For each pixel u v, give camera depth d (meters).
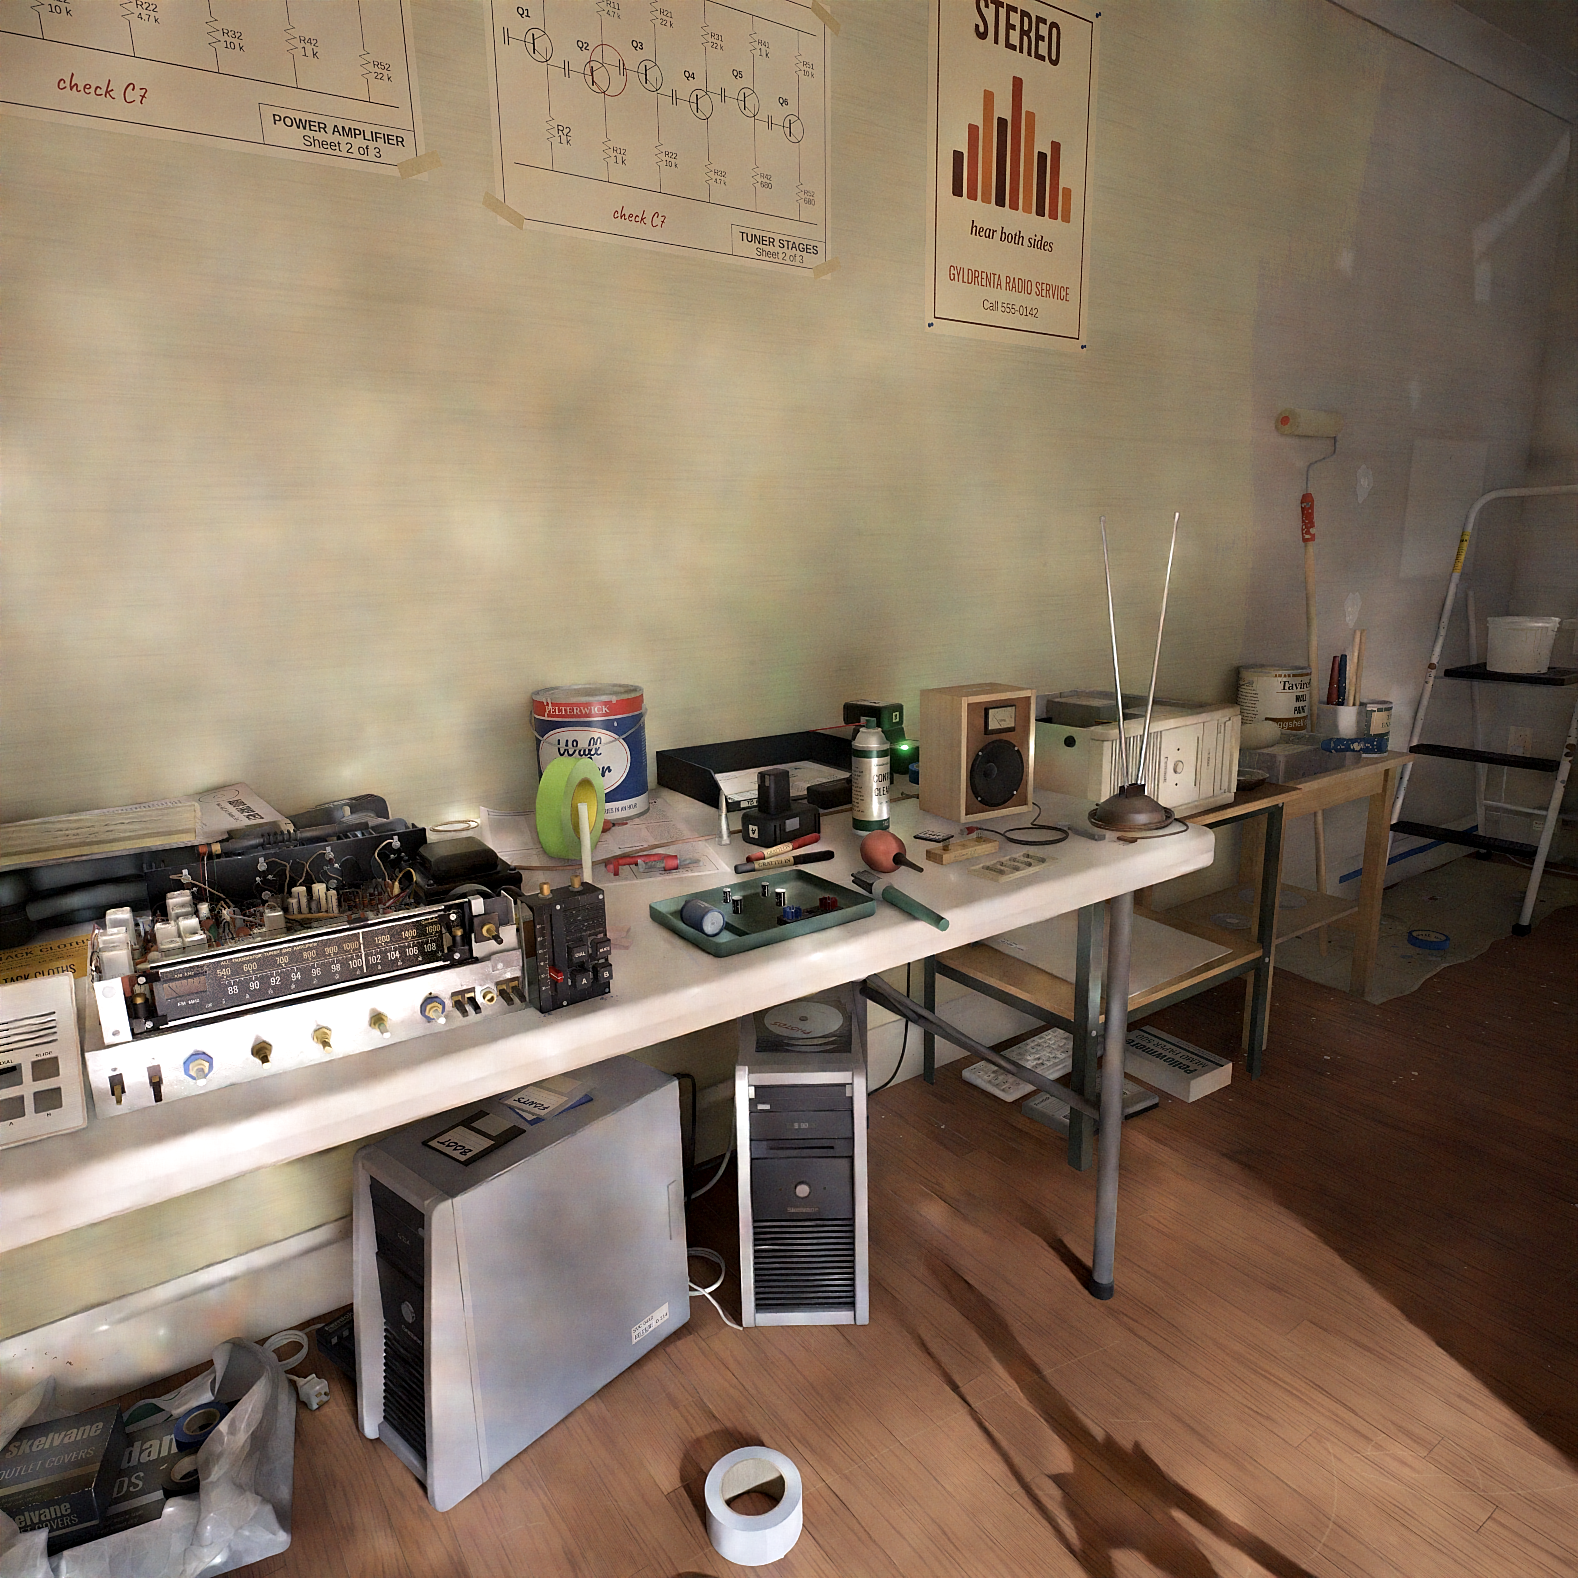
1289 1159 1.948
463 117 1.445
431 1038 0.879
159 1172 0.733
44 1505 1.167
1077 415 2.240
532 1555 1.215
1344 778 2.306
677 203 1.643
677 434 1.712
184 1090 0.789
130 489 1.300
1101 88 2.117
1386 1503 1.255
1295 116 2.489
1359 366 2.832
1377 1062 2.296
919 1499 1.274
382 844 1.084
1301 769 2.238
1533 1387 1.419
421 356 1.467
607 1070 1.501
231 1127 0.757
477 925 0.895
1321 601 2.927
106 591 1.304
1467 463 3.277
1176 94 2.244
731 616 1.831
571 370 1.593
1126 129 2.177
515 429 1.560
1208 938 2.226
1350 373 2.813
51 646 1.282
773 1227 1.538
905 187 1.885
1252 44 2.357
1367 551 3.023
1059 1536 1.223
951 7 1.874
